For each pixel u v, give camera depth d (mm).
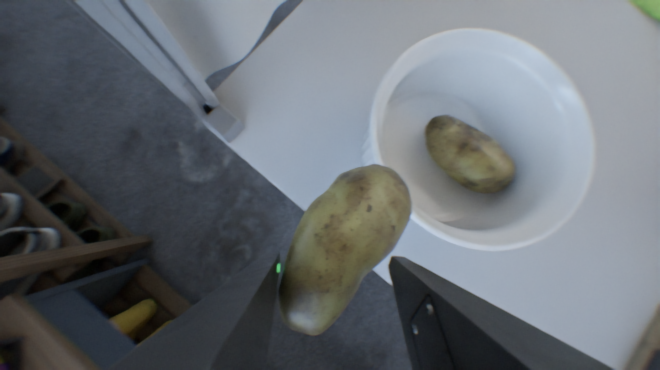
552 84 229
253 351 78
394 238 132
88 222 904
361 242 118
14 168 916
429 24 328
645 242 304
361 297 982
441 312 80
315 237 115
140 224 979
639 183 313
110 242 777
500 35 226
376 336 966
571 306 289
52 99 1026
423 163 297
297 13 321
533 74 234
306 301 111
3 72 1031
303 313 112
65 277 679
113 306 890
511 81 250
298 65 312
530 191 243
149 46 170
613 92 328
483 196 292
